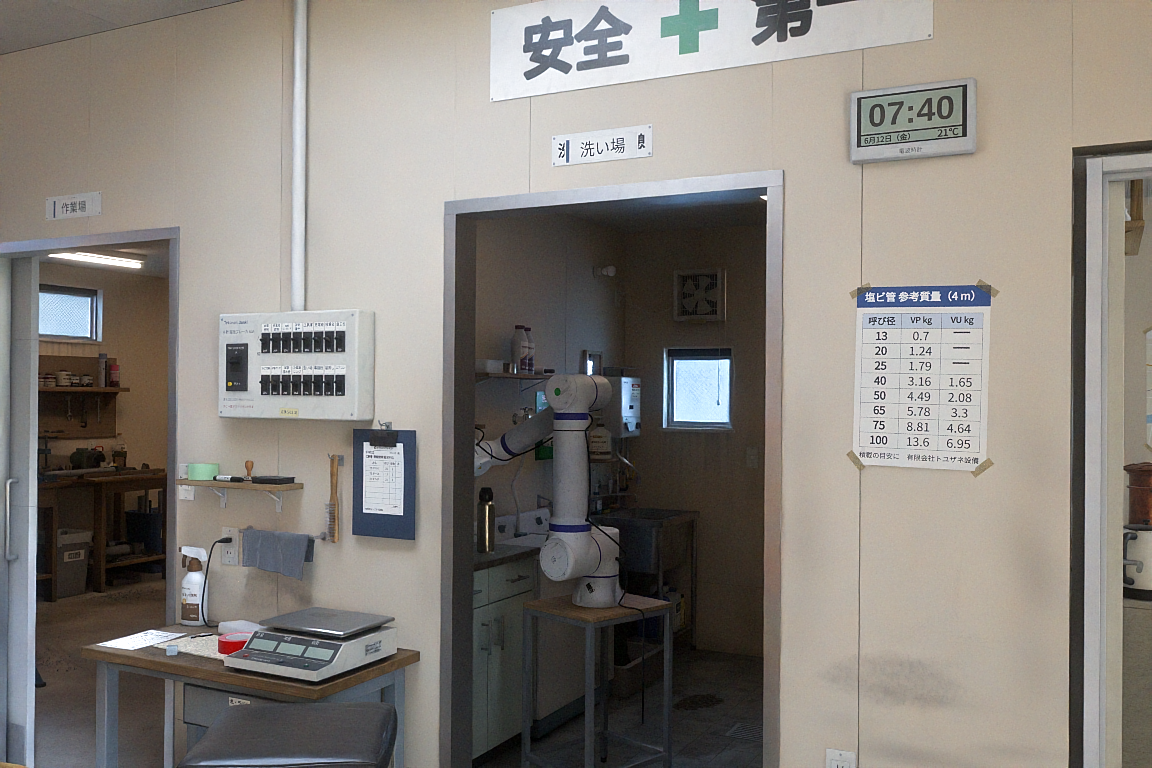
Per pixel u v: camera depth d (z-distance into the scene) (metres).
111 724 3.032
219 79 3.403
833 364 2.476
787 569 2.523
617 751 4.344
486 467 4.117
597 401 3.854
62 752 4.278
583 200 2.777
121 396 8.631
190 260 3.457
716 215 5.685
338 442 3.163
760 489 5.951
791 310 2.523
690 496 6.146
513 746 4.388
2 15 3.513
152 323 8.909
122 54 3.616
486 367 4.651
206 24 3.432
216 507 3.393
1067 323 2.245
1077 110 2.240
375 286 3.103
